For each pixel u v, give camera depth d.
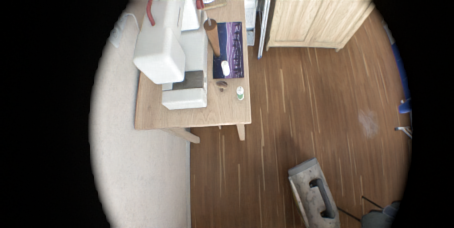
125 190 0.535
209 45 0.662
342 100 1.446
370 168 1.339
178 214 1.008
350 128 1.399
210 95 0.622
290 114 1.397
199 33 0.592
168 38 0.348
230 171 1.288
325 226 0.895
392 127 1.424
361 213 1.262
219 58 0.649
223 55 0.652
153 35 0.344
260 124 1.370
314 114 1.407
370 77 1.513
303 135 1.368
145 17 0.356
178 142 1.099
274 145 1.342
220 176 1.278
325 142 1.365
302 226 1.231
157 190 0.777
